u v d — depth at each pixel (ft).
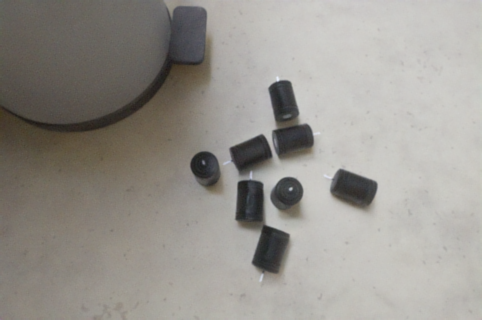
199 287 1.188
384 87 1.465
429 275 1.225
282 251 1.140
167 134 1.365
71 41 0.885
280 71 1.474
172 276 1.196
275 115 1.324
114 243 1.226
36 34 0.806
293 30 1.544
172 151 1.343
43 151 1.327
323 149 1.366
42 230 1.232
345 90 1.454
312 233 1.259
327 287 1.201
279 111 1.302
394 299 1.195
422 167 1.355
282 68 1.479
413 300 1.196
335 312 1.176
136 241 1.230
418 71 1.496
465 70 1.505
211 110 1.405
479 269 1.237
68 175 1.299
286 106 1.292
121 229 1.242
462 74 1.498
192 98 1.420
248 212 1.160
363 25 1.565
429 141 1.391
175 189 1.295
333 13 1.582
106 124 1.342
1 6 0.702
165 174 1.313
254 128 1.385
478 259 1.248
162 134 1.364
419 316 1.181
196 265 1.211
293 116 1.353
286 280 1.204
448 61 1.517
